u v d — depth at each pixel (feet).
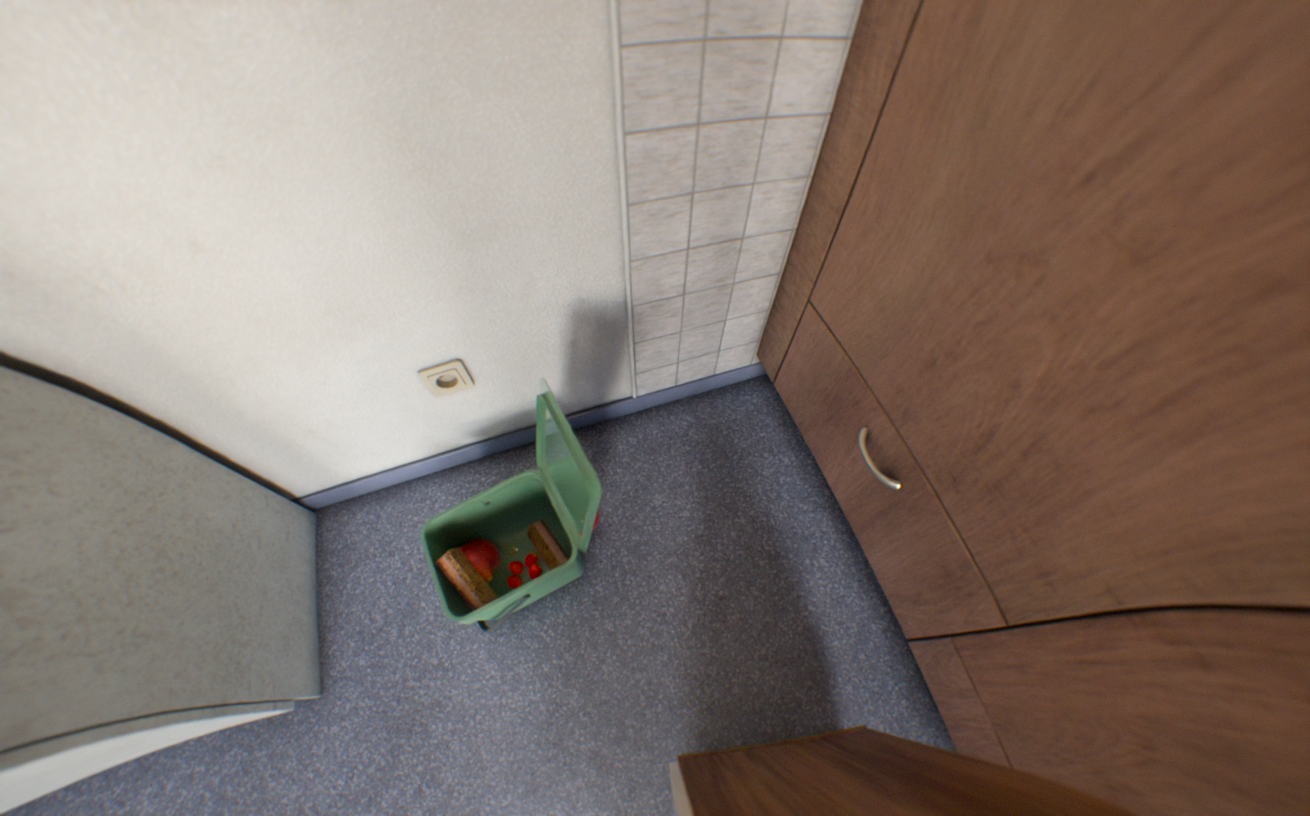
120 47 0.898
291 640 2.374
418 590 2.817
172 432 1.963
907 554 2.178
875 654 2.615
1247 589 0.827
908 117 1.362
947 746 2.319
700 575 2.884
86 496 1.451
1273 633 0.816
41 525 1.312
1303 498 0.732
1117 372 0.974
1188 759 1.013
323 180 1.336
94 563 1.419
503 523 2.904
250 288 1.543
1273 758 0.881
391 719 2.421
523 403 2.949
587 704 2.505
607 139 1.604
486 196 1.643
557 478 2.285
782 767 1.790
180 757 2.235
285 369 1.962
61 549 1.342
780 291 2.707
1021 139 1.020
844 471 2.595
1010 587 1.532
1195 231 0.755
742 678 2.573
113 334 1.435
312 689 2.397
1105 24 0.788
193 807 2.119
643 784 2.290
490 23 1.125
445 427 2.871
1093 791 1.288
